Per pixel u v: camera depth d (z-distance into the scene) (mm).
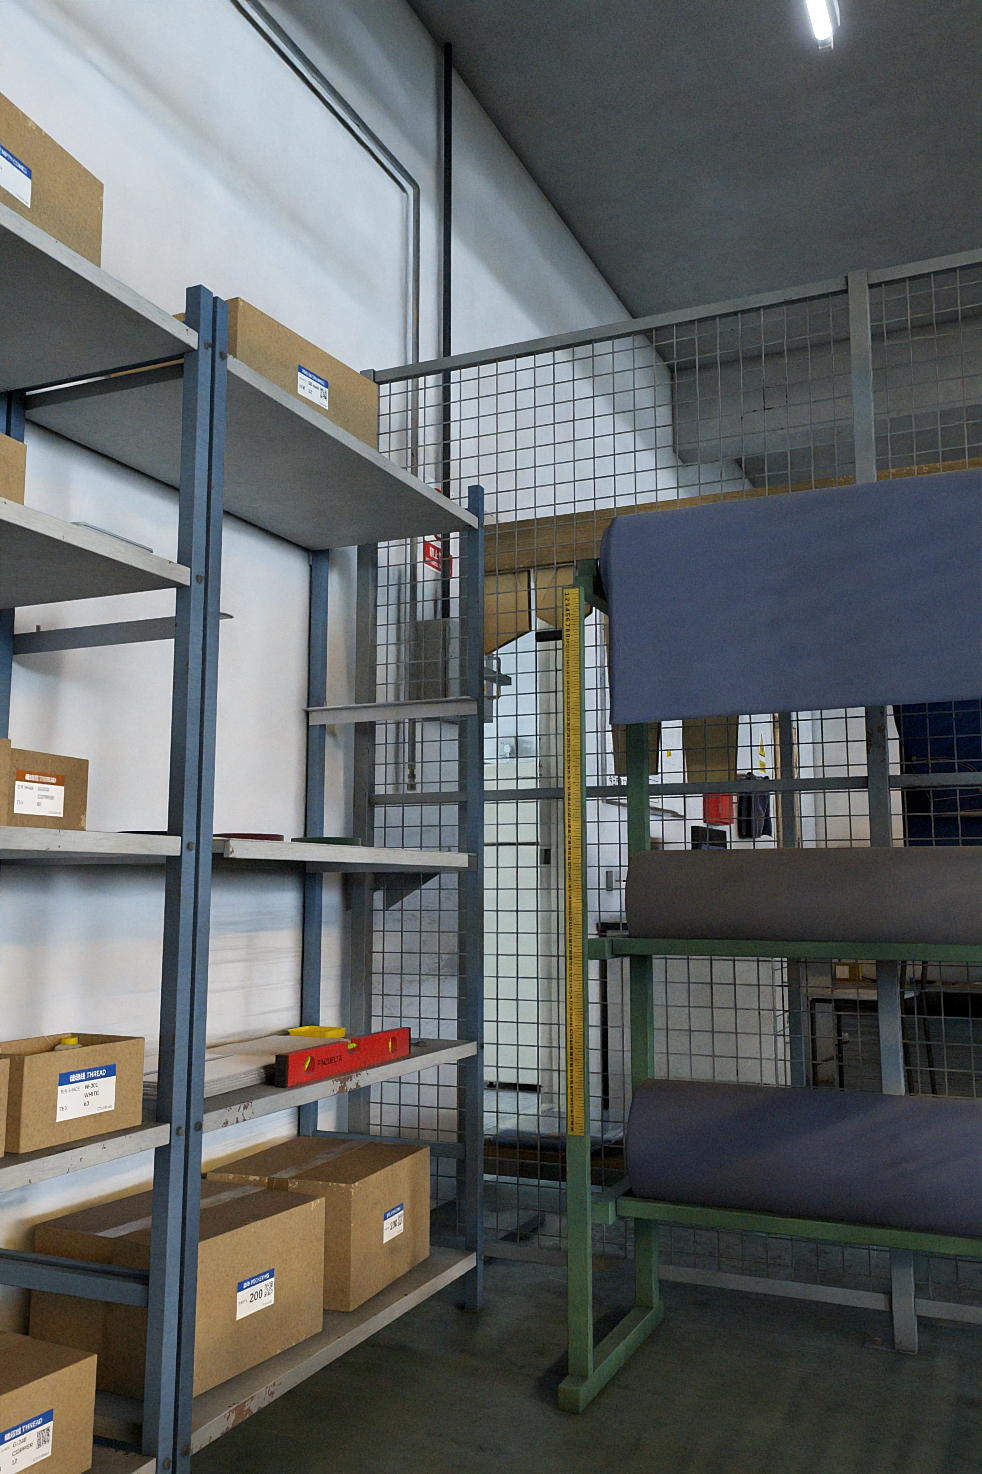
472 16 3693
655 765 2815
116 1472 1601
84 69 2336
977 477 2067
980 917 2074
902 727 2481
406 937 3302
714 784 2614
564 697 2275
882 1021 2410
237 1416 1803
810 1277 2771
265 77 2909
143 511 2413
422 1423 2017
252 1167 2358
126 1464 1622
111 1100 1644
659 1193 2248
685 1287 2699
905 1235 2062
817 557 2134
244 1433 1984
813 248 5014
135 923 2325
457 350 3821
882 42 3813
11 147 1627
